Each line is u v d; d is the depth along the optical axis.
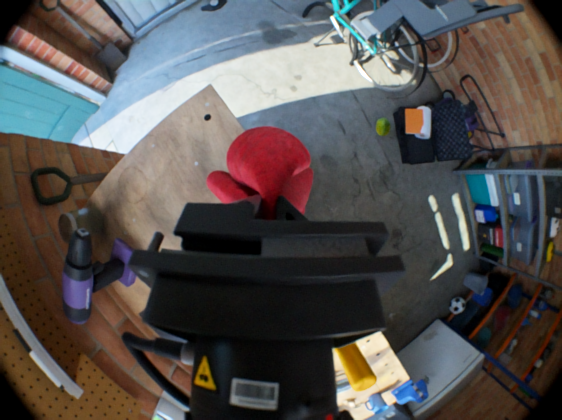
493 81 0.756
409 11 0.451
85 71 0.724
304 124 1.287
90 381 0.173
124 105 1.124
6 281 0.106
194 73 1.160
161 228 0.432
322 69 1.243
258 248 0.075
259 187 0.125
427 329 1.613
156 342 0.064
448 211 1.498
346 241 0.071
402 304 1.569
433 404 0.832
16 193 0.202
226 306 0.053
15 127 0.419
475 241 1.514
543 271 0.792
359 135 1.330
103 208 0.407
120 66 1.057
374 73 1.277
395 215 1.435
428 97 1.343
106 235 0.417
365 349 0.541
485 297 1.421
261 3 1.107
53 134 0.812
